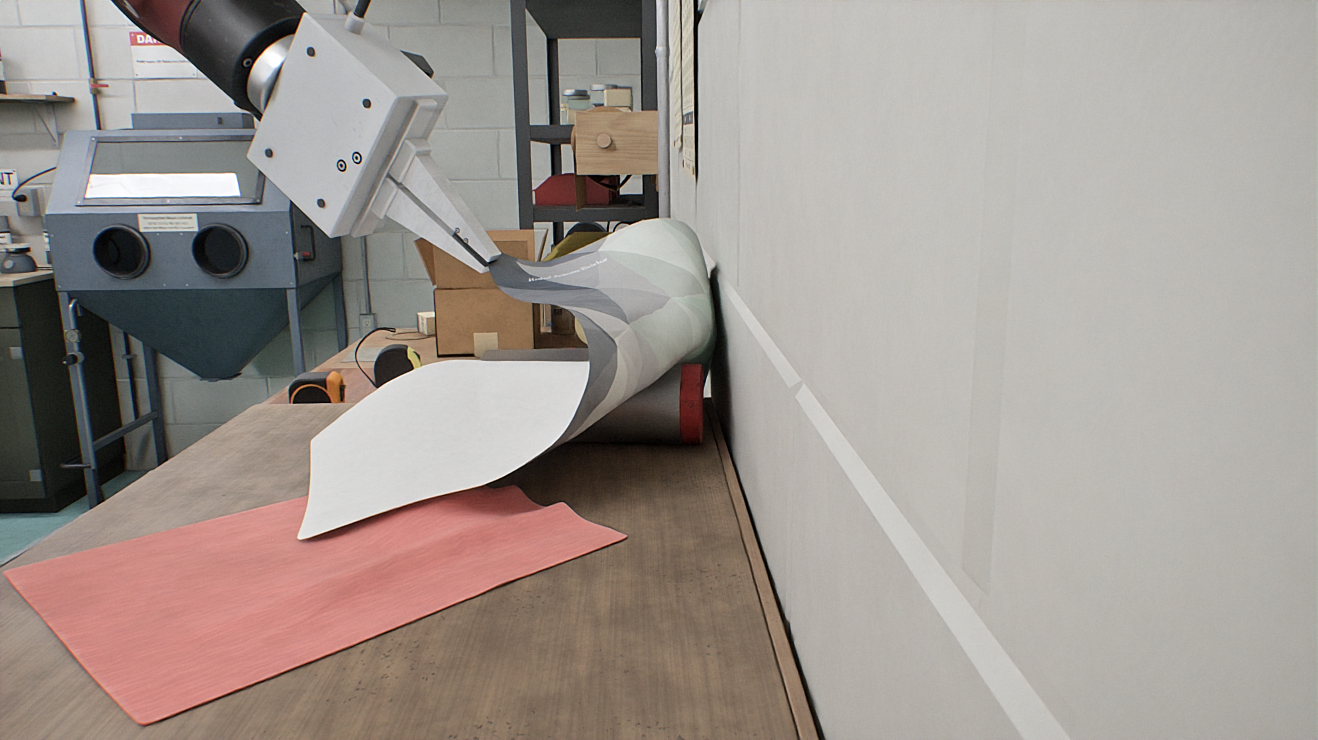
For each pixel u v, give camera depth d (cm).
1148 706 11.2
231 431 66.6
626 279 64.1
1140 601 11.4
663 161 148.9
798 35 34.4
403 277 411.3
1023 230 14.6
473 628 38.2
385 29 390.1
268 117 67.2
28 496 366.0
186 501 52.9
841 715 28.8
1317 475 8.4
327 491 52.6
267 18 65.5
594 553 45.4
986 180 16.2
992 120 16.0
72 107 393.3
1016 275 14.9
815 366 32.1
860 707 26.2
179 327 363.8
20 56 388.7
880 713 24.0
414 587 41.6
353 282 411.2
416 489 49.4
